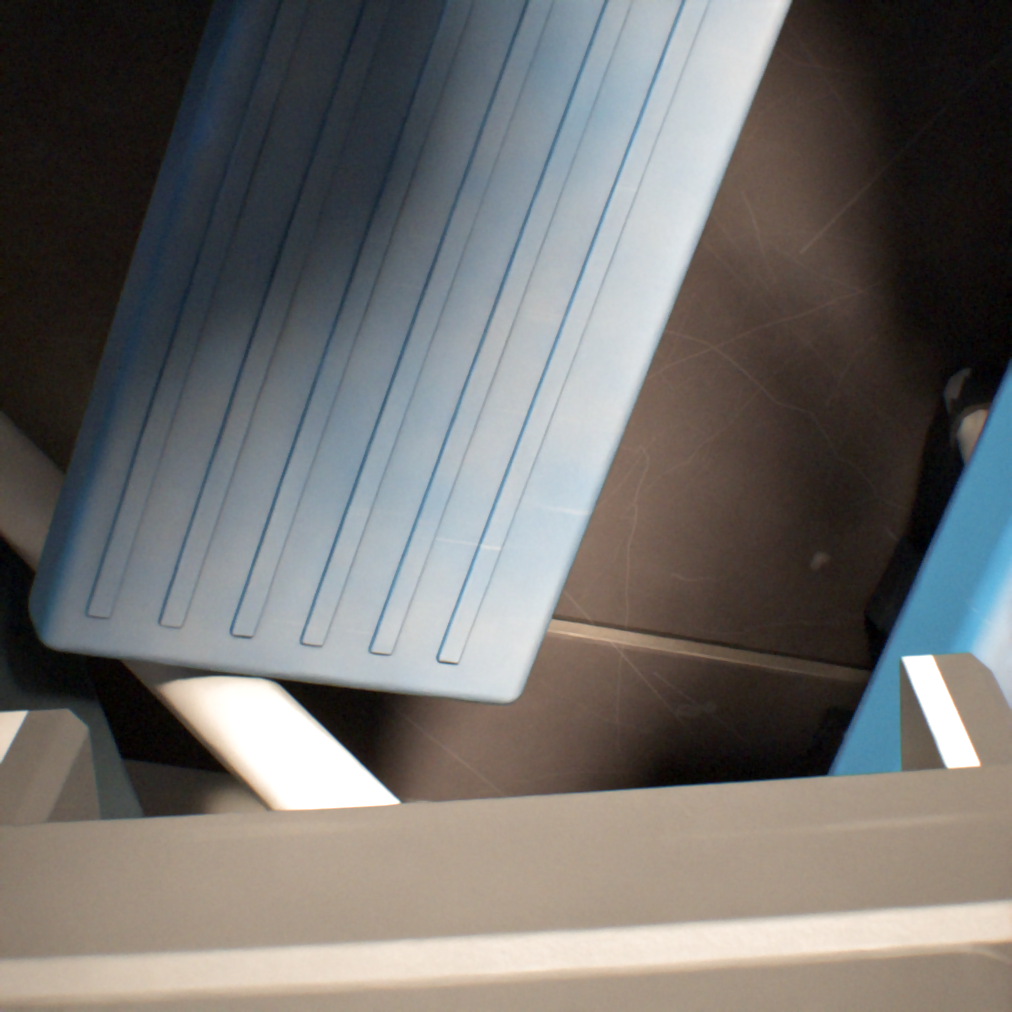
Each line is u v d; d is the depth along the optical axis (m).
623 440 0.936
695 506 0.958
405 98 0.601
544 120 0.614
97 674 0.914
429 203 0.615
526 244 0.627
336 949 0.206
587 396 0.653
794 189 0.910
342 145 0.601
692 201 0.636
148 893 0.215
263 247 0.608
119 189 0.834
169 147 0.605
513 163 0.617
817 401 0.953
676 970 0.204
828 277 0.930
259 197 0.602
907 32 0.894
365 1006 0.203
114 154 0.828
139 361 0.612
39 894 0.216
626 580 0.964
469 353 0.637
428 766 0.976
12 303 0.841
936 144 0.919
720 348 0.930
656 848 0.216
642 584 0.967
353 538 0.650
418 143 0.606
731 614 0.986
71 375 0.859
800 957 0.204
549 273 0.634
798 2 0.876
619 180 0.626
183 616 0.645
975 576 0.429
